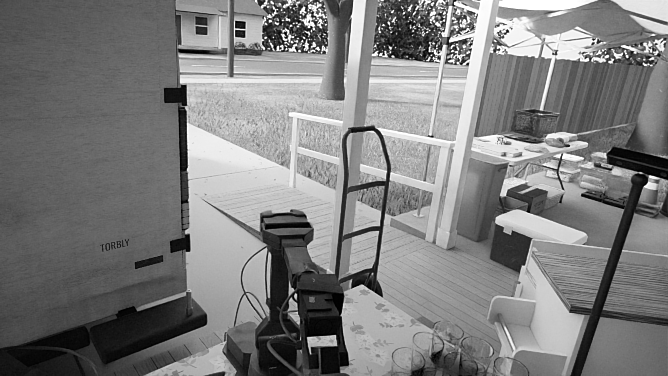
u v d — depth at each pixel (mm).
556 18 4388
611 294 1466
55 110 1729
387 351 1197
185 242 2290
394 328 1296
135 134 1964
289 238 821
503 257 3540
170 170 2124
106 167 1923
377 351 1194
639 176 801
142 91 1926
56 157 1783
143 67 1899
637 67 12637
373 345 1216
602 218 4828
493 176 3709
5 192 1702
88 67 1760
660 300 1455
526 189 4782
